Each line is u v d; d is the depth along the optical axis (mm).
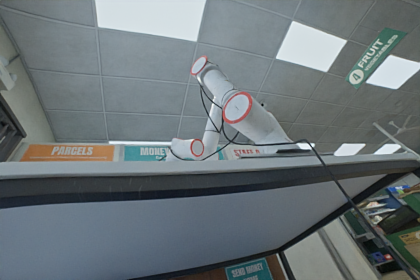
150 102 2921
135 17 2047
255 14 2333
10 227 440
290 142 605
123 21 2044
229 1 2163
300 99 3628
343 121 4520
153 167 420
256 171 505
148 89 2757
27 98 2170
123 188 376
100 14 1939
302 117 4026
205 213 635
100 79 2453
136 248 757
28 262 616
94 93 2575
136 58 2393
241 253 1355
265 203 703
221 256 1260
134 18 2052
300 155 611
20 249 534
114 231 590
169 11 2090
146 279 1219
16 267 619
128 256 819
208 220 689
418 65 3706
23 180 329
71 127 2860
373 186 932
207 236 833
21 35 1918
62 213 449
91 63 2284
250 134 662
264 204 708
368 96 4054
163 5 2030
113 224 552
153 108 3014
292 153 604
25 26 1875
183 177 434
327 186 759
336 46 2923
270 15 2380
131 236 649
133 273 1098
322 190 778
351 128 4864
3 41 1838
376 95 4099
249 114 590
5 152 1657
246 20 2366
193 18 2206
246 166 495
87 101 2629
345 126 4711
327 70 3244
